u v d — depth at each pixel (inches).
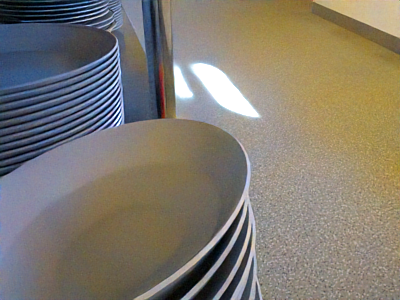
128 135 12.46
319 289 38.64
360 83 81.57
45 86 16.11
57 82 16.63
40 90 15.97
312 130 63.95
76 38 22.15
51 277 9.73
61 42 22.03
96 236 10.64
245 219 10.29
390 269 40.96
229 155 11.10
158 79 19.83
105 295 9.13
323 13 128.26
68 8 25.26
